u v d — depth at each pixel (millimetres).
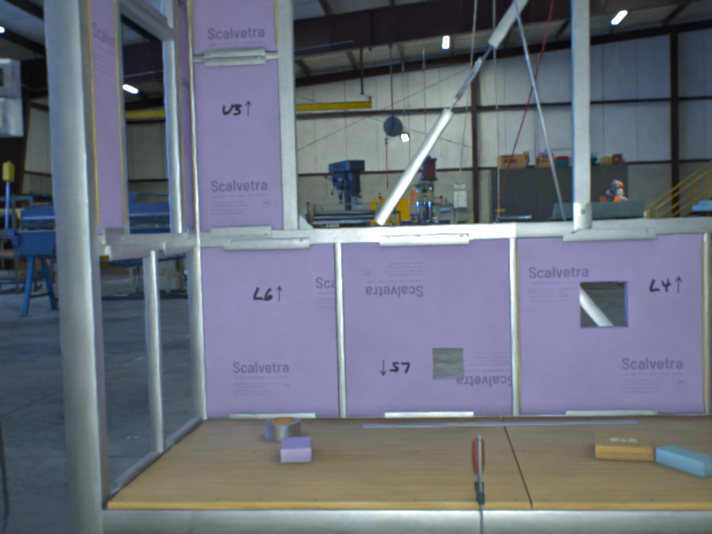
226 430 2694
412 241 2777
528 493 1986
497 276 2764
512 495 1965
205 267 2853
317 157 23998
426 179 10751
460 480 2092
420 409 2812
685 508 1882
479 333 2780
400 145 23774
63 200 1969
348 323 2818
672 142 22917
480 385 2789
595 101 23049
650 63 23025
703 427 2552
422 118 23670
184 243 2692
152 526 1997
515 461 2245
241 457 2366
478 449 1866
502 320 2771
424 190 8129
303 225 2854
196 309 2864
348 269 2809
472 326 2781
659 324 2725
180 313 8681
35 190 20382
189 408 3946
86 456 1997
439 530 1934
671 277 2714
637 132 23145
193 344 2871
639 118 23128
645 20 22483
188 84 2805
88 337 1981
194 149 2835
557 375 2764
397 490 2027
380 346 2813
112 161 2122
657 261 2715
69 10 1943
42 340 6740
